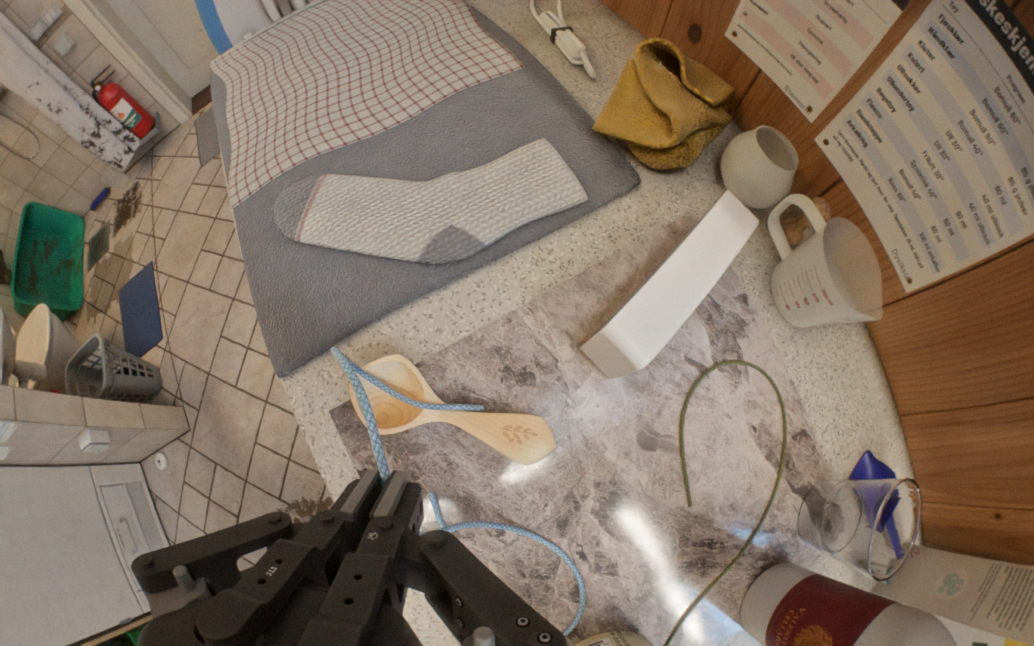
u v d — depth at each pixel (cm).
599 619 22.8
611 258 29.2
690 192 30.1
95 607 58.8
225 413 121.5
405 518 12.3
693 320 27.5
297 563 8.2
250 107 36.2
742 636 20.5
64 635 40.7
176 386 125.7
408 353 28.9
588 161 30.5
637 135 27.8
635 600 22.8
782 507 23.0
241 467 116.5
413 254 29.1
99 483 90.9
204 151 152.9
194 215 144.1
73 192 140.9
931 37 6.7
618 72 34.0
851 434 23.5
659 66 26.9
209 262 136.9
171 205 147.9
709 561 22.9
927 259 15.8
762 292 27.5
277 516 10.8
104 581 69.0
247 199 32.8
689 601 22.2
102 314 138.8
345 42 37.4
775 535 22.5
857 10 11.3
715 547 23.1
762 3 19.0
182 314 132.7
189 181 149.9
